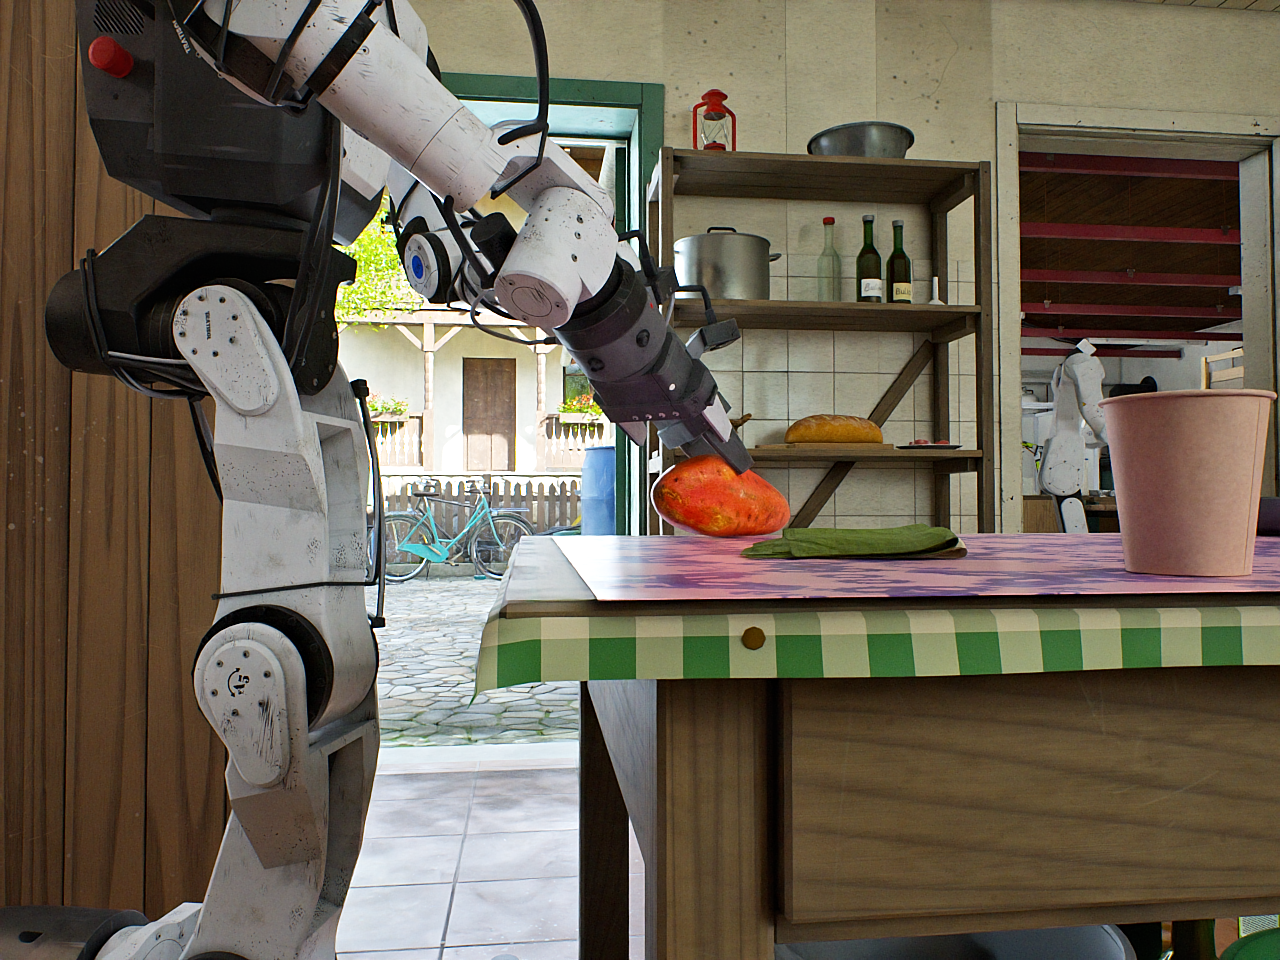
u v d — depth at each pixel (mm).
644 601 373
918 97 3139
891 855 435
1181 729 454
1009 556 649
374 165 1035
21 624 1617
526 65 2983
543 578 475
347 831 1043
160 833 1635
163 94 930
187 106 929
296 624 945
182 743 1643
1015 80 3183
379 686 4253
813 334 3065
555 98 2979
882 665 371
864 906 433
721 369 3031
